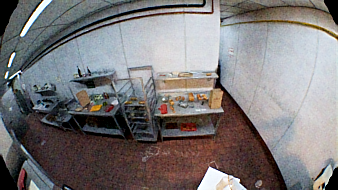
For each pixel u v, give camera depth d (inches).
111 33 68.30
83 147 82.38
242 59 104.27
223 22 133.15
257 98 84.16
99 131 90.81
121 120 102.88
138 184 58.62
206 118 100.79
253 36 77.70
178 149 83.69
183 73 80.29
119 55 77.55
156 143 90.22
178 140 91.82
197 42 71.58
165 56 77.81
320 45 15.21
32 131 83.73
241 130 92.84
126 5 57.92
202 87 90.27
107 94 96.18
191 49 74.44
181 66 81.48
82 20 60.03
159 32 68.82
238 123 101.50
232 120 106.54
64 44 68.88
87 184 51.62
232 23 109.62
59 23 43.71
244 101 106.94
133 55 77.66
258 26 66.83
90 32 66.41
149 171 67.72
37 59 72.13
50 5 17.72
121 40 71.38
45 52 69.62
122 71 84.60
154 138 88.08
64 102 88.87
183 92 91.86
